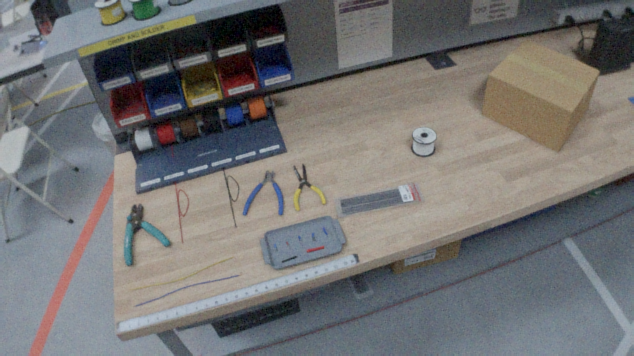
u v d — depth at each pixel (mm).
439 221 1212
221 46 1296
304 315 1766
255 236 1223
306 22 1441
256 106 1482
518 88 1323
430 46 1655
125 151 1495
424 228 1200
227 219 1270
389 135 1453
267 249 1170
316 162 1395
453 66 1687
